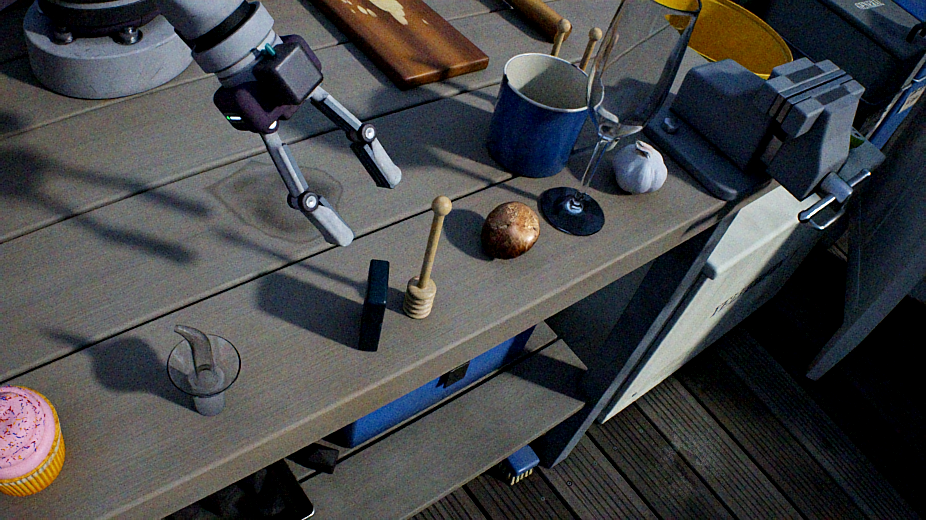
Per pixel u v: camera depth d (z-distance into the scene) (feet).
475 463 3.534
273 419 1.404
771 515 4.570
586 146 2.041
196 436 1.343
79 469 1.240
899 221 4.883
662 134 2.265
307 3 2.472
